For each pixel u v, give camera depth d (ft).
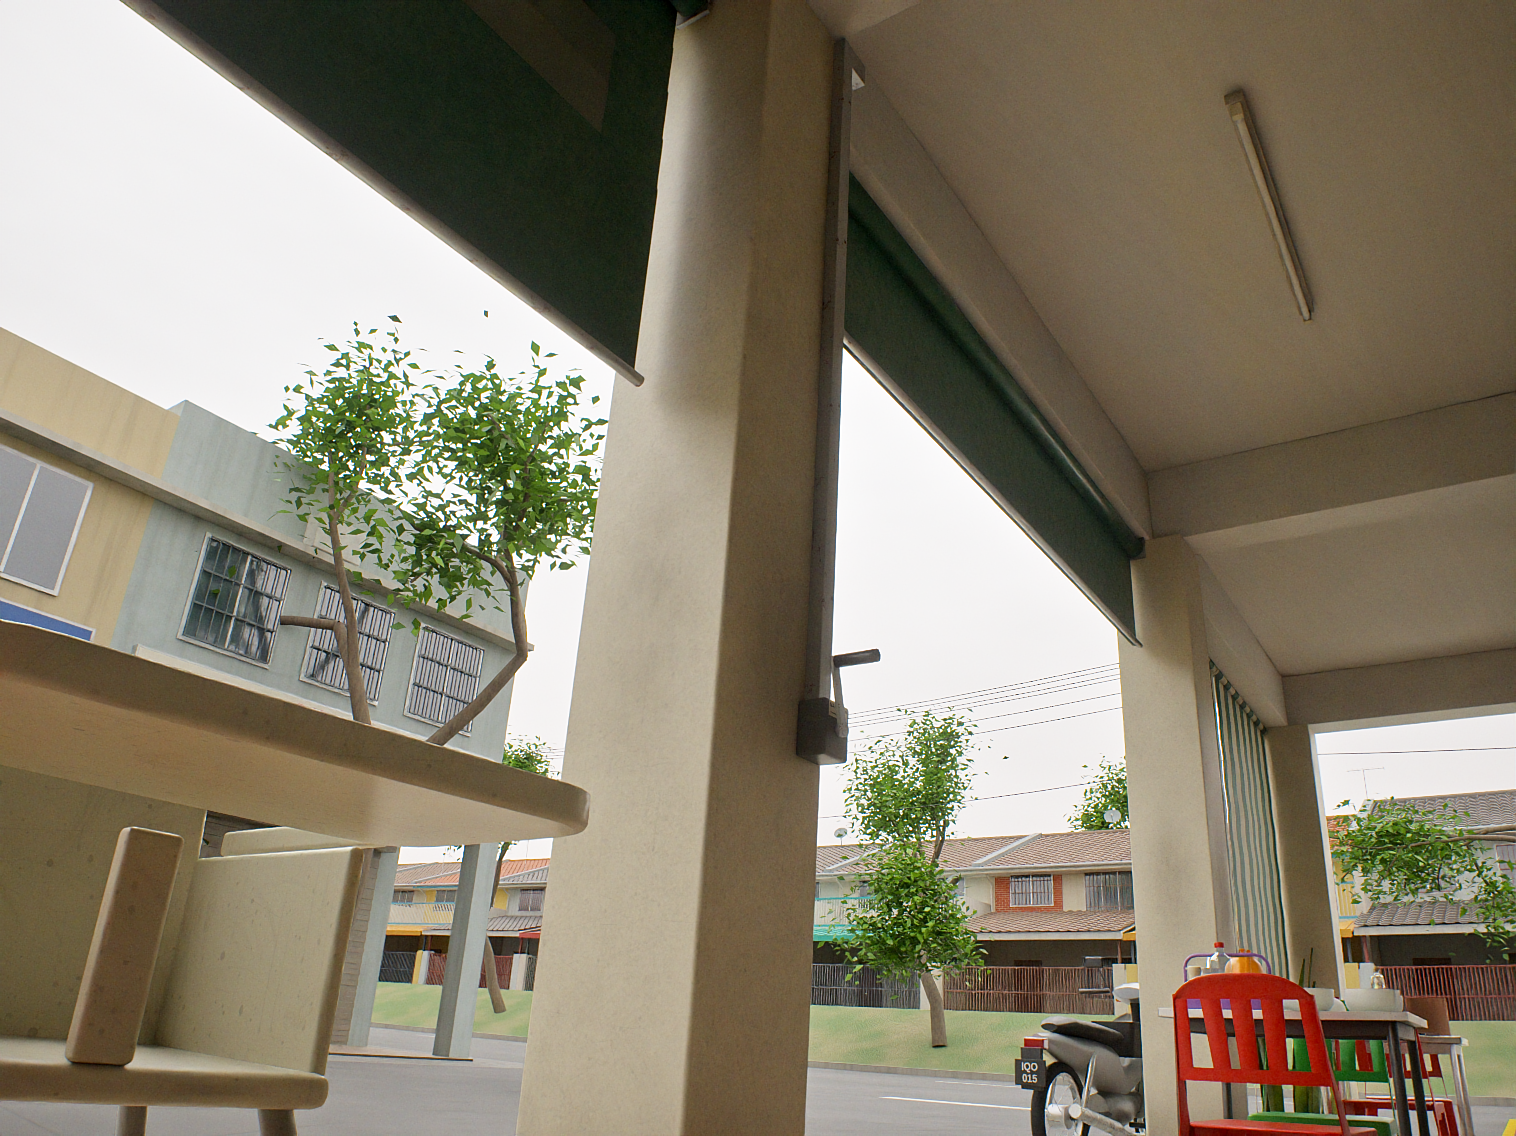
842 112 8.679
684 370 7.214
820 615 6.964
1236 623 22.893
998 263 13.390
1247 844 22.674
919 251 11.546
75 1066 2.142
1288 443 16.914
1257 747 25.598
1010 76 10.913
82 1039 2.155
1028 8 10.157
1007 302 13.401
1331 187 11.949
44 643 1.592
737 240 7.396
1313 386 15.518
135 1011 2.246
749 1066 5.697
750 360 6.996
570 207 7.013
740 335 7.021
